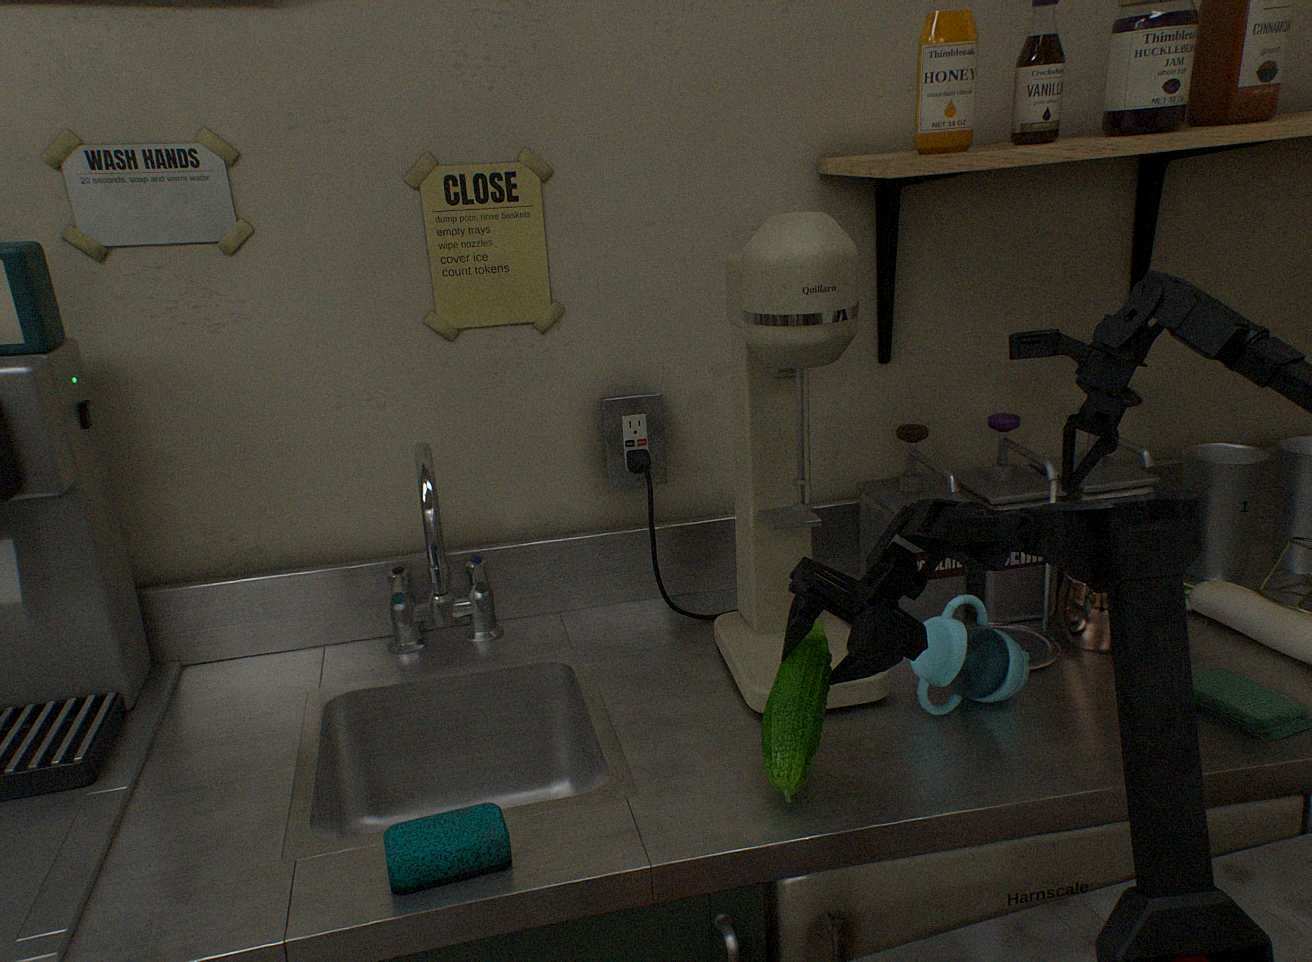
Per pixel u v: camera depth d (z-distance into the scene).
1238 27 1.463
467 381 1.545
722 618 1.489
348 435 1.532
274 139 1.408
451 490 1.585
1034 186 1.640
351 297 1.480
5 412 1.212
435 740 1.488
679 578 1.665
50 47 1.336
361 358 1.505
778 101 1.526
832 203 1.583
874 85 1.548
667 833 1.116
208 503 1.520
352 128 1.423
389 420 1.537
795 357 1.212
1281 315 1.790
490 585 1.603
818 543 1.698
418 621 1.540
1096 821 1.167
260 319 1.465
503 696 1.491
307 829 1.160
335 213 1.447
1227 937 0.769
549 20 1.435
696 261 1.564
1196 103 1.530
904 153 1.517
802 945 1.166
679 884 1.082
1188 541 0.781
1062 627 1.459
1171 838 0.767
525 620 1.618
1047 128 1.451
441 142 1.449
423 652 1.537
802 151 1.552
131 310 1.431
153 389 1.463
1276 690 1.332
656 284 1.562
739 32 1.489
